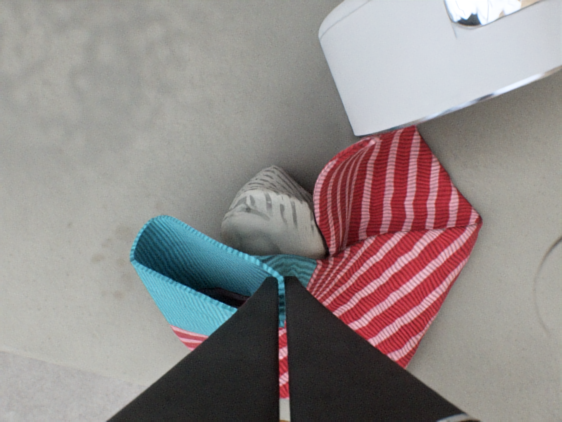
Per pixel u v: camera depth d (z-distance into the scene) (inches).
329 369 3.88
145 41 8.80
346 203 8.70
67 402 40.20
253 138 9.22
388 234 8.97
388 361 3.99
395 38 5.91
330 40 6.86
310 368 3.91
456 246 9.15
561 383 10.55
